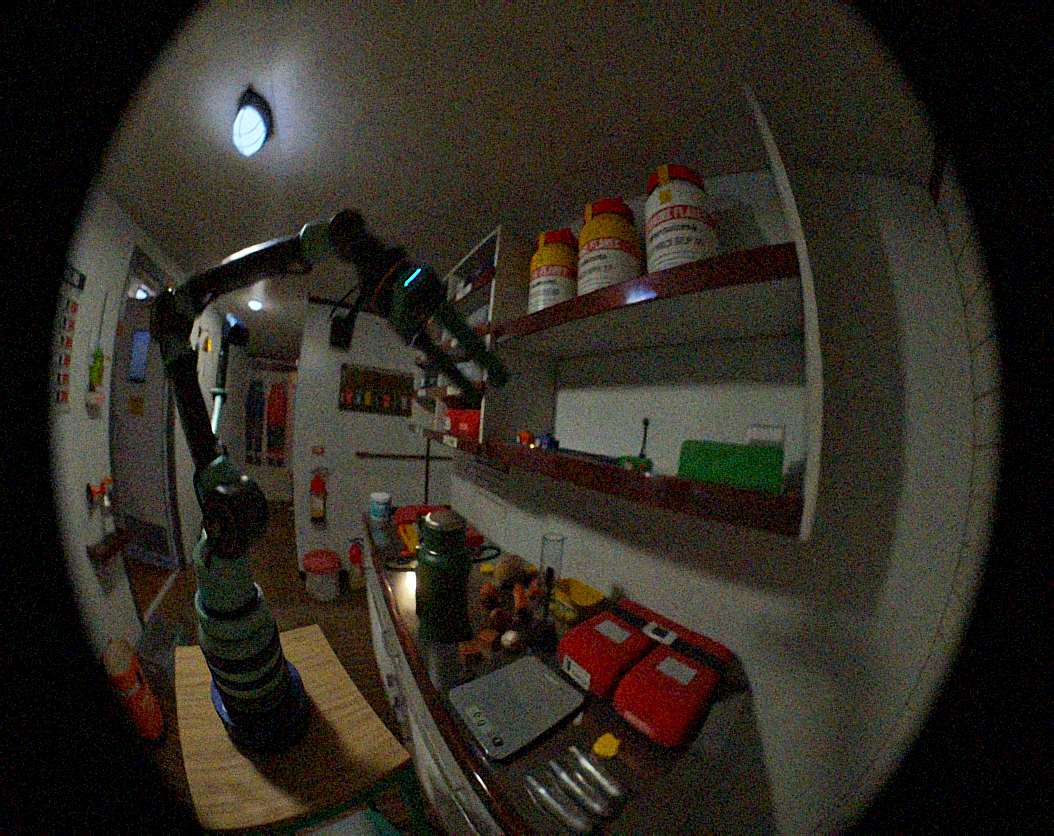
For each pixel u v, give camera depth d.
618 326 0.587
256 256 0.215
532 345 0.827
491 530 1.247
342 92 0.385
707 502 0.335
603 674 0.425
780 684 0.310
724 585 0.479
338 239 0.249
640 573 0.657
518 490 1.104
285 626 1.230
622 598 0.689
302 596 1.596
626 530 0.708
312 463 1.908
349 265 1.439
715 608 0.484
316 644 0.394
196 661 0.167
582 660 0.467
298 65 0.256
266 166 0.538
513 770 0.283
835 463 0.320
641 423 0.702
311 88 0.337
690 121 0.397
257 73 0.209
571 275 0.746
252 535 0.218
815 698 0.228
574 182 0.735
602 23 0.252
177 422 1.121
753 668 0.374
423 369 1.479
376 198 0.868
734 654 0.420
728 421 0.519
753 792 0.227
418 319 0.284
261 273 0.231
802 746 0.195
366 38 0.264
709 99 0.321
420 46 0.316
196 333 1.328
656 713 0.318
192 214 0.544
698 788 0.197
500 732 0.342
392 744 0.259
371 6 0.196
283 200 0.751
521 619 0.706
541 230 1.052
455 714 0.380
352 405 2.103
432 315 0.274
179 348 0.169
